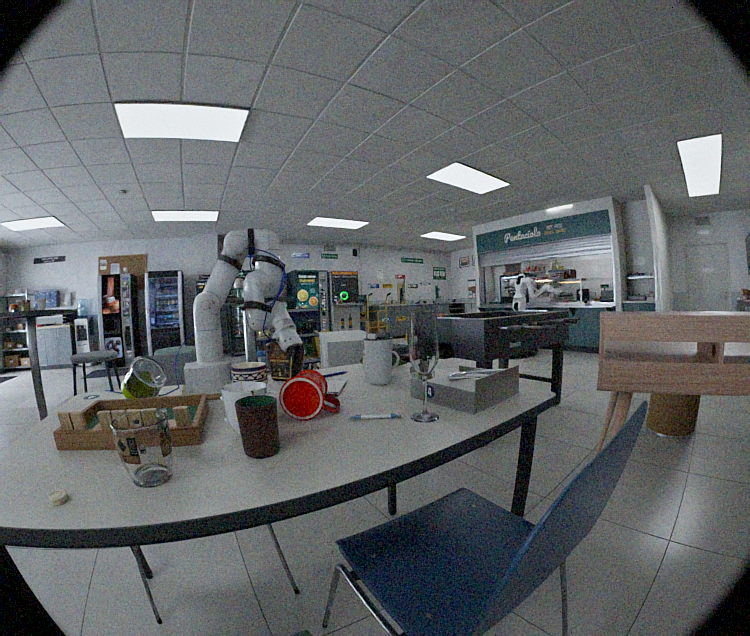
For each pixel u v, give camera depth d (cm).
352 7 119.3
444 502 71.8
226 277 91.2
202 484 34.5
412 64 173.7
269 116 228.8
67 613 37.9
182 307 535.6
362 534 61.1
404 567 50.0
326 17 125.8
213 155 281.4
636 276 408.8
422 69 179.1
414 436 51.7
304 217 564.3
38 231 342.8
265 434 43.6
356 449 47.5
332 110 231.4
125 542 22.2
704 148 187.1
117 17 79.3
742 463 84.5
